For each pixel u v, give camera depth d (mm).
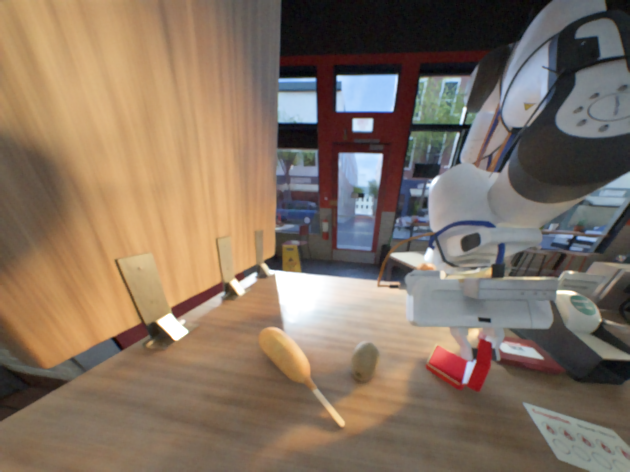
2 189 129
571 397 216
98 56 155
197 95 241
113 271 202
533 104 252
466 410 195
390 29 2077
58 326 172
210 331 292
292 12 2113
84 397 187
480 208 239
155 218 229
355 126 2482
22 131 131
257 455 151
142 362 231
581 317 252
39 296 157
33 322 157
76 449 149
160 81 200
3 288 139
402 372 237
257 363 238
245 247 432
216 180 304
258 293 422
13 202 134
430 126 2443
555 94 170
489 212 246
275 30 350
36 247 149
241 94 310
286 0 2077
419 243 3159
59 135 146
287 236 3413
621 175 144
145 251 227
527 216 215
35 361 165
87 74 152
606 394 222
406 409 193
